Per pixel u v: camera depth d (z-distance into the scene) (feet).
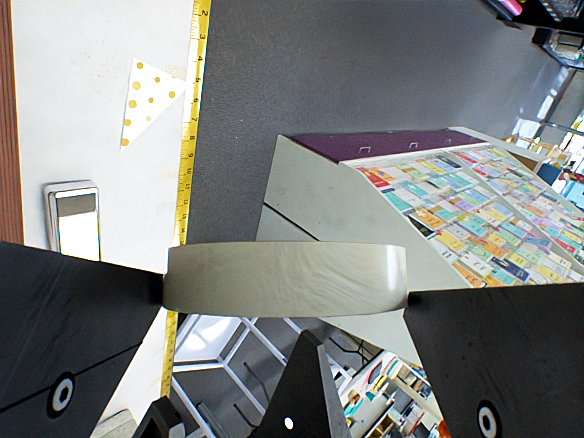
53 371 0.208
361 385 10.487
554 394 0.177
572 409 0.165
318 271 0.287
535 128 23.038
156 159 1.509
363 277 0.302
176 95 1.427
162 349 2.164
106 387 0.275
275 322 9.901
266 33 5.103
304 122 6.638
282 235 6.742
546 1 7.761
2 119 1.069
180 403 8.417
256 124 5.818
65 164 1.264
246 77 5.229
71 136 1.234
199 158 5.343
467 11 8.988
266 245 0.288
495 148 10.958
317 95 6.527
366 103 7.790
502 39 11.565
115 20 1.158
